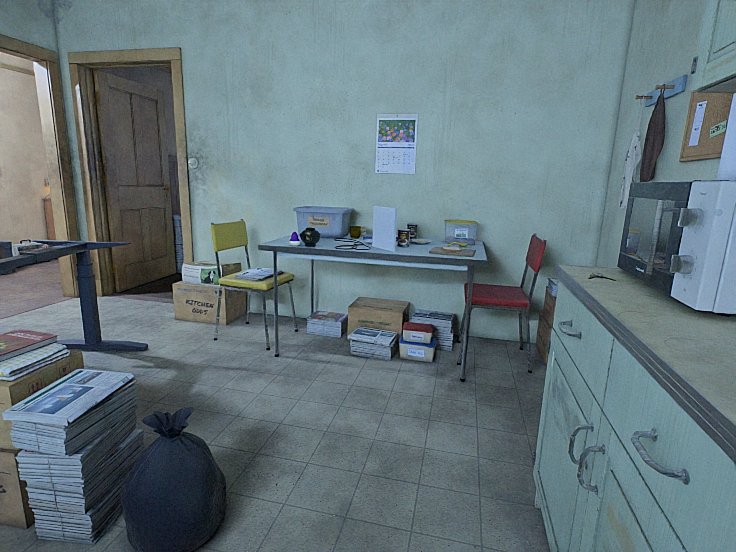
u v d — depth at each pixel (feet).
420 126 9.748
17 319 10.654
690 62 5.965
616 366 2.655
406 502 4.966
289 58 10.132
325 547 4.324
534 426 6.620
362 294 10.919
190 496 4.107
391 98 9.772
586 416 3.220
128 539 4.206
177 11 10.542
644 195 3.635
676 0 6.545
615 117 8.808
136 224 13.857
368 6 9.488
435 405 7.154
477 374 8.371
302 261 11.124
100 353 8.801
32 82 16.891
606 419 2.757
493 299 8.397
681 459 1.839
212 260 11.753
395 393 7.518
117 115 12.756
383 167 10.122
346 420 6.624
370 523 4.645
